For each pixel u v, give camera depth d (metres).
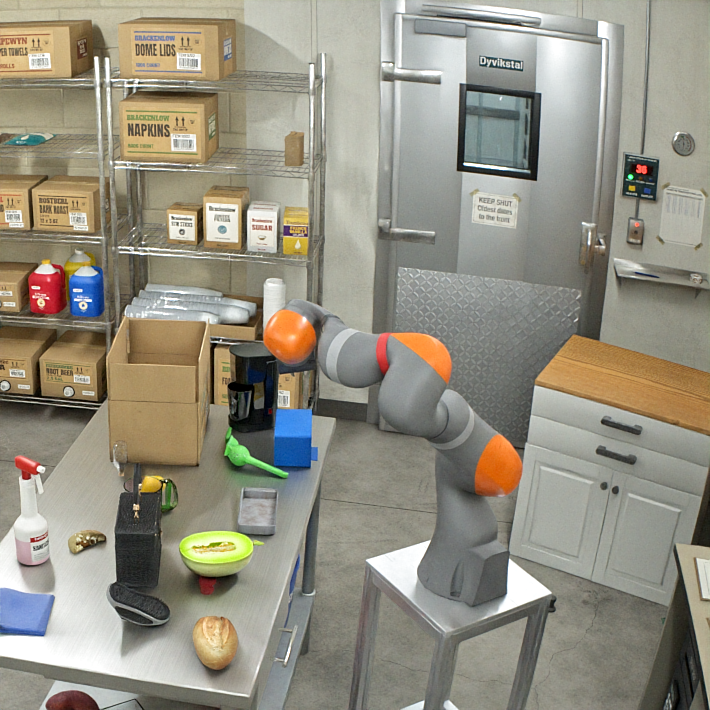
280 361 2.817
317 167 4.899
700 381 3.951
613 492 3.911
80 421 5.581
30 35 4.576
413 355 2.393
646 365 4.089
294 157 4.766
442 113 4.477
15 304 5.312
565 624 3.927
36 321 5.773
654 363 4.108
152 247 5.366
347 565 4.361
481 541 2.761
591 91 4.182
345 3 4.455
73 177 5.161
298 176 4.951
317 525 3.619
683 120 4.168
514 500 4.736
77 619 2.606
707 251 4.423
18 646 2.525
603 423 3.817
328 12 4.503
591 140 4.294
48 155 4.810
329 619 4.058
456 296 4.881
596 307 4.753
